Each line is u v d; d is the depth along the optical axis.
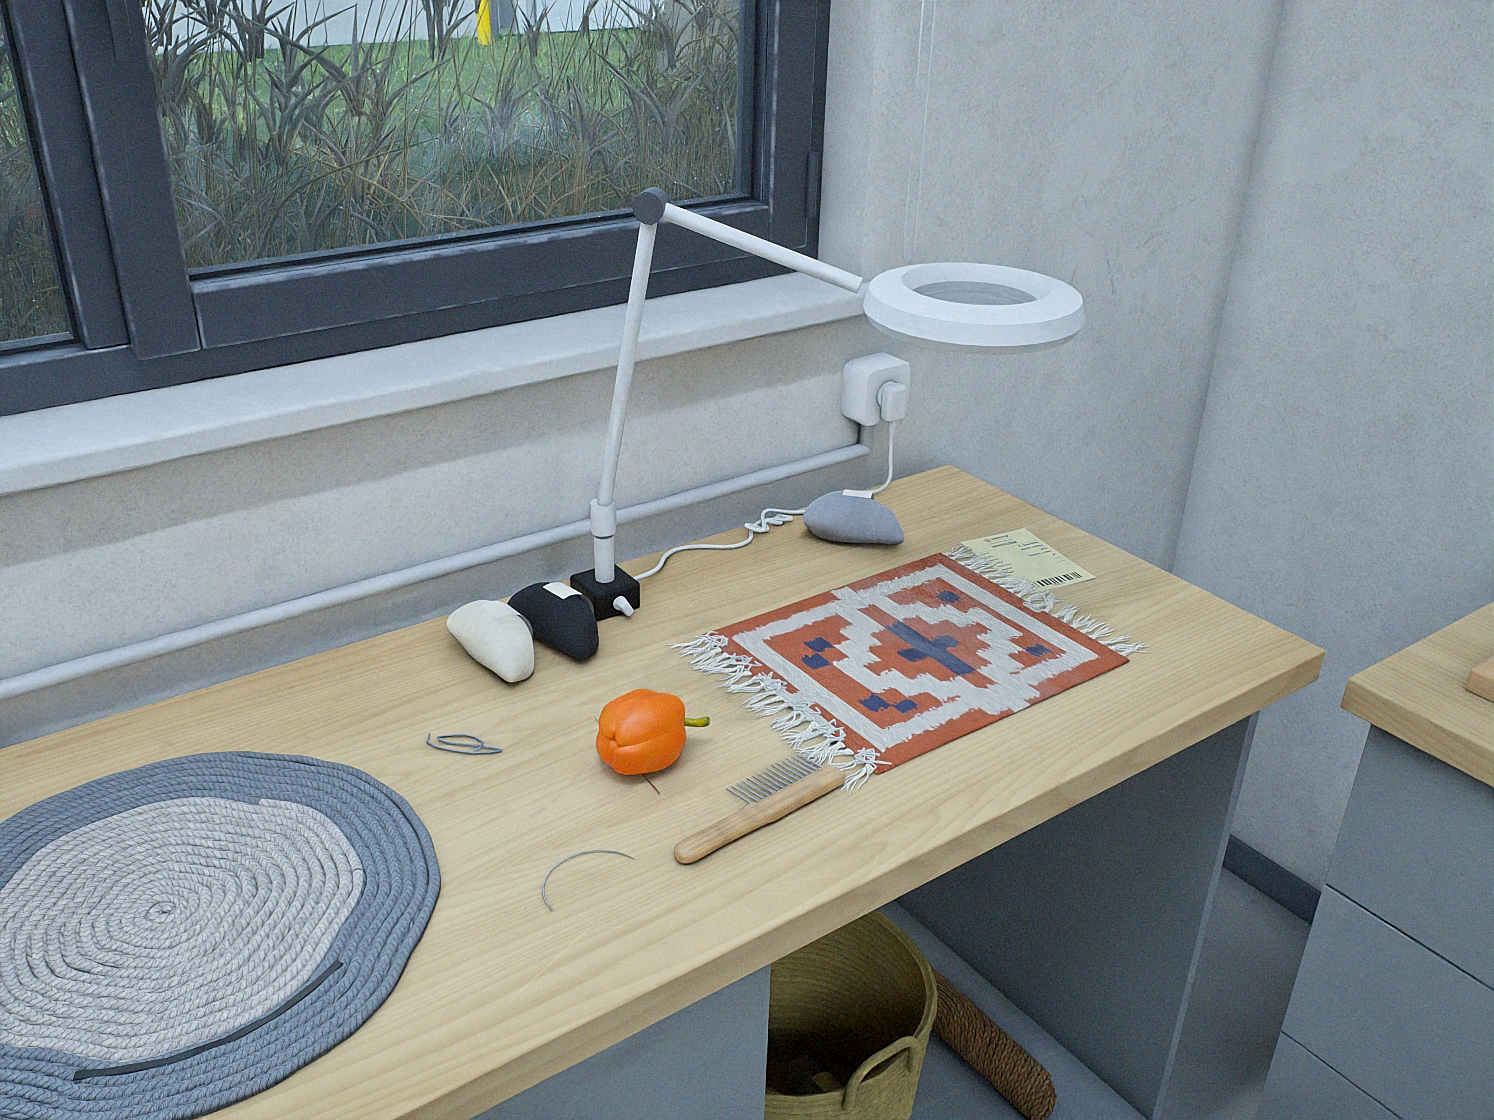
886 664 1.426
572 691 1.375
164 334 1.297
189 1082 0.921
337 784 1.217
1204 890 1.665
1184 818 1.661
